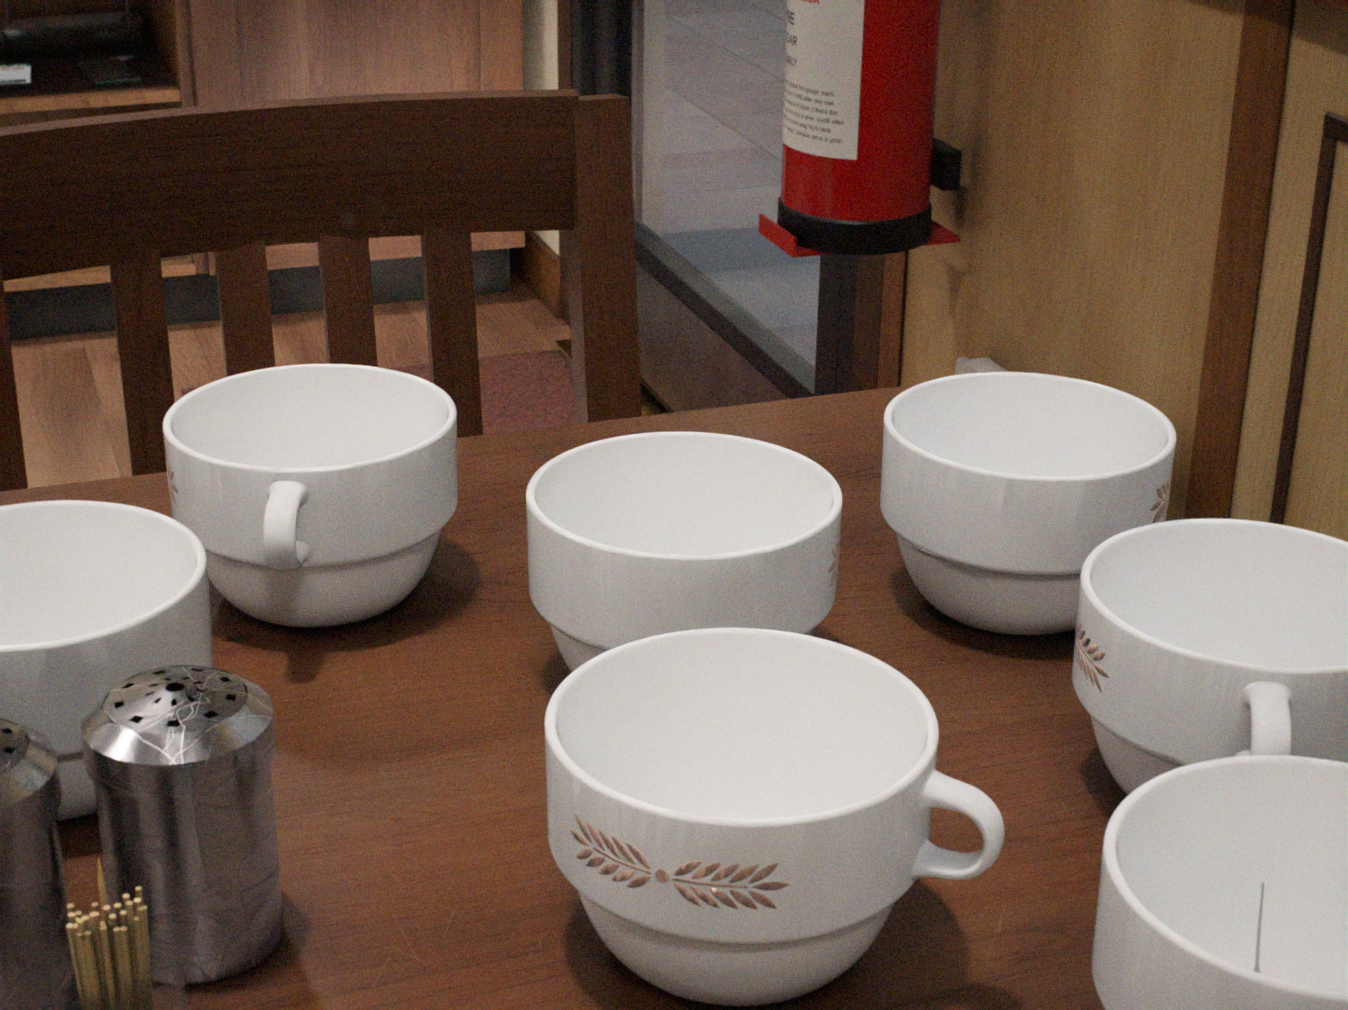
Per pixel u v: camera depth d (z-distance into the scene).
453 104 1.205
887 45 1.939
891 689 0.671
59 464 2.938
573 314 1.268
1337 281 1.550
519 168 1.226
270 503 0.806
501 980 0.656
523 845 0.726
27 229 1.141
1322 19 1.526
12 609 0.785
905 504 0.855
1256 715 0.667
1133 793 0.605
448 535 0.957
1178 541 0.782
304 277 3.529
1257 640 0.788
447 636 0.867
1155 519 0.850
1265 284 1.636
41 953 0.619
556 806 0.631
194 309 3.487
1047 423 0.925
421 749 0.784
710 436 0.853
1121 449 0.904
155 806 0.622
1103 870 0.578
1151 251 1.786
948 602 0.867
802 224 2.027
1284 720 0.665
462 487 1.007
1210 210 1.695
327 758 0.777
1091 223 1.875
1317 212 1.557
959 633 0.875
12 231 1.137
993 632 0.877
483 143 1.217
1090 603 0.721
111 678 0.695
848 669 0.685
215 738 0.622
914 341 2.253
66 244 1.156
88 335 3.431
